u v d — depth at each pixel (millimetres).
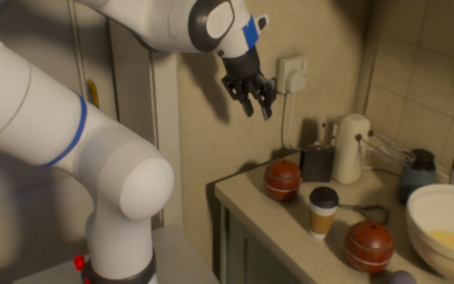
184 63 999
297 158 1253
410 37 1201
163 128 1022
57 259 1362
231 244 1216
